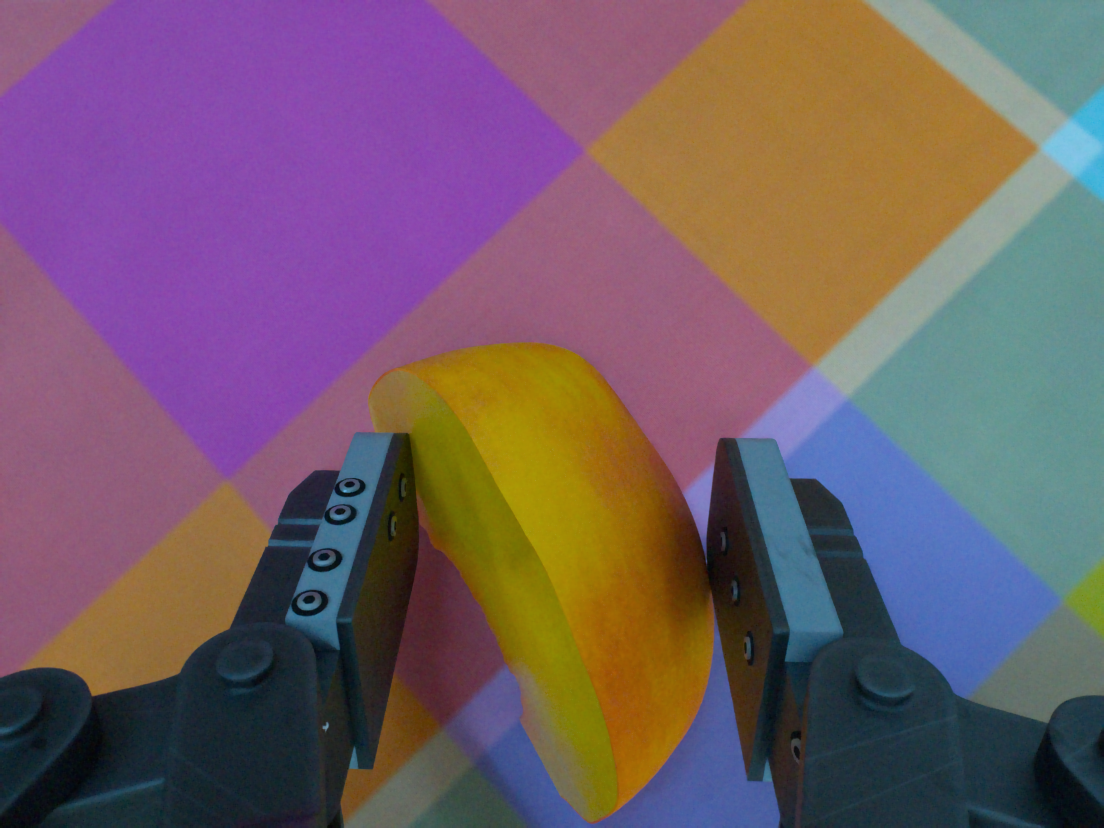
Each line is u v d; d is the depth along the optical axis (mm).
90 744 80
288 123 150
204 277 147
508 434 106
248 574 138
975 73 144
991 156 142
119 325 146
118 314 146
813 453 135
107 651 137
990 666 129
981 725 84
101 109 153
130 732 84
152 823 81
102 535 140
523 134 147
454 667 133
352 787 131
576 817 129
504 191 146
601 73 149
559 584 102
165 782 74
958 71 145
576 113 148
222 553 138
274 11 154
